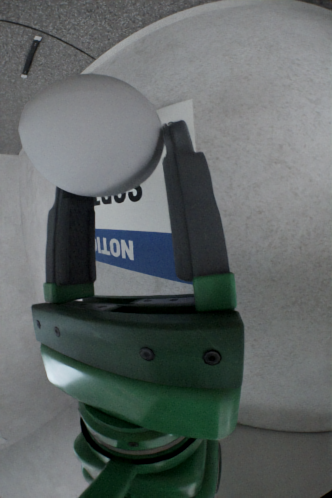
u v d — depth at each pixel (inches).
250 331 5.27
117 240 8.03
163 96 5.13
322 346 3.54
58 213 2.93
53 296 2.59
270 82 2.93
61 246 2.78
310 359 3.82
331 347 3.29
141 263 7.45
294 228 3.94
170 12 2.61
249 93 3.49
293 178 3.64
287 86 2.67
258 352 5.16
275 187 4.03
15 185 19.49
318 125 2.62
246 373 5.57
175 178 2.04
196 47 3.59
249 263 4.97
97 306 2.50
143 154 2.26
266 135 3.72
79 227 3.42
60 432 18.26
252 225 4.69
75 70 6.50
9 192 18.80
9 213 19.43
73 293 3.05
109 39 4.37
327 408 2.76
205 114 4.55
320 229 3.44
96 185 2.30
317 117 2.54
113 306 2.52
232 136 4.32
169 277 6.76
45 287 2.70
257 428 5.31
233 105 3.94
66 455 12.17
